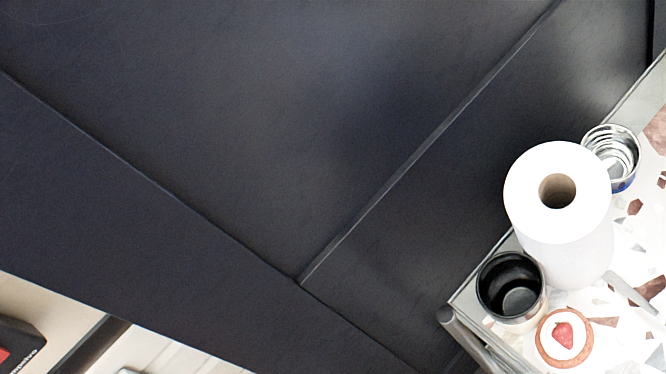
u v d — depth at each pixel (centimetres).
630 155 127.8
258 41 77.3
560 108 150.3
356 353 136.3
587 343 118.5
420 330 158.1
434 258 143.0
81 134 65.6
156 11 66.0
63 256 71.5
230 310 97.9
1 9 55.7
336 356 130.5
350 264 116.2
